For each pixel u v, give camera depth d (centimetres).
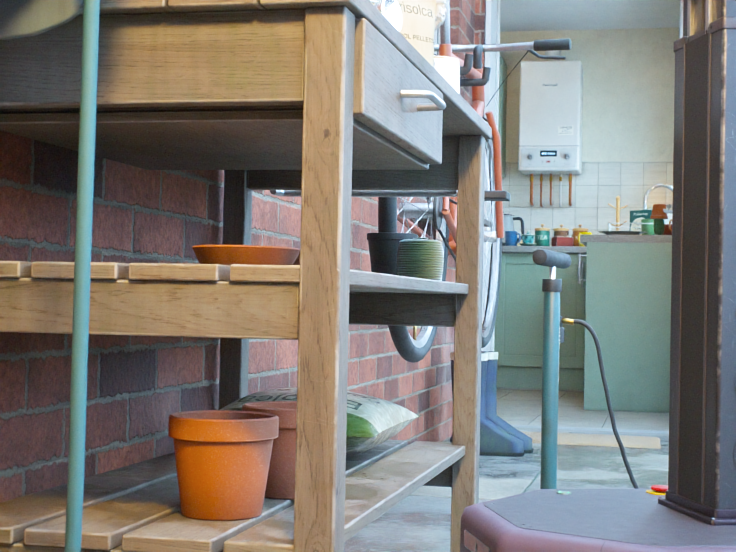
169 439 222.4
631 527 162.6
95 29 119.9
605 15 824.3
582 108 862.0
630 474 259.6
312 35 134.0
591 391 667.3
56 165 179.7
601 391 666.2
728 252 167.5
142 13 139.2
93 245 191.7
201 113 141.2
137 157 178.5
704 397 170.6
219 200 245.3
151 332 137.9
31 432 173.9
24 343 171.6
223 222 242.7
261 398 205.2
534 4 798.3
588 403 667.4
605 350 666.3
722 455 166.9
